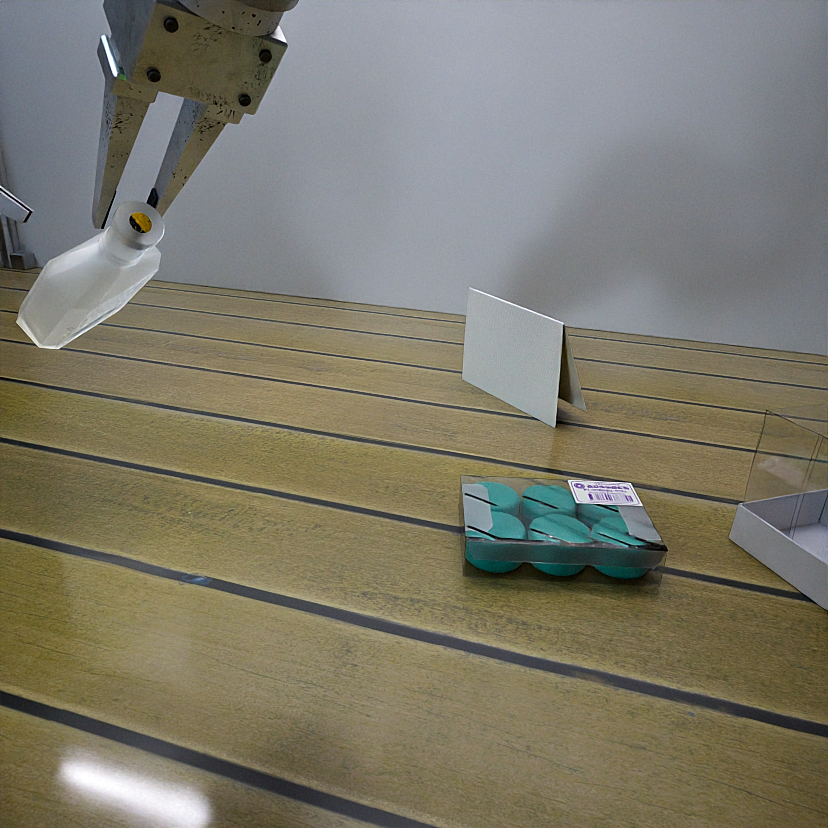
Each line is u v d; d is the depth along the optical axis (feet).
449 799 0.923
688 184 2.819
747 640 1.238
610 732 1.037
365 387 2.359
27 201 3.825
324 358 2.633
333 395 2.279
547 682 1.126
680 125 2.748
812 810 0.928
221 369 2.475
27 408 2.086
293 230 3.416
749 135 2.691
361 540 1.490
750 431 2.127
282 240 3.455
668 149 2.792
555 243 3.065
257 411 2.130
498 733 1.027
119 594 1.293
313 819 0.890
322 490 1.687
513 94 2.886
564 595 1.339
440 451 1.915
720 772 0.978
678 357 2.814
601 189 2.924
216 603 1.279
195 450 1.864
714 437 2.074
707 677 1.150
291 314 3.217
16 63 3.521
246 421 2.056
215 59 1.037
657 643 1.222
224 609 1.264
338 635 1.211
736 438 2.073
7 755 0.961
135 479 1.703
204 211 3.523
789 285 2.850
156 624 1.220
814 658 1.202
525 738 1.021
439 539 1.505
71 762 0.955
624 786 0.952
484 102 2.931
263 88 1.117
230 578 1.350
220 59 1.041
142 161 3.520
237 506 1.602
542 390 2.101
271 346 2.749
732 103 2.667
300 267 3.482
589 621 1.271
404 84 2.999
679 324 3.039
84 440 1.896
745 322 2.955
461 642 1.206
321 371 2.494
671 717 1.068
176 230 3.614
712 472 1.856
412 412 2.168
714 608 1.319
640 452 1.957
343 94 3.093
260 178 3.364
